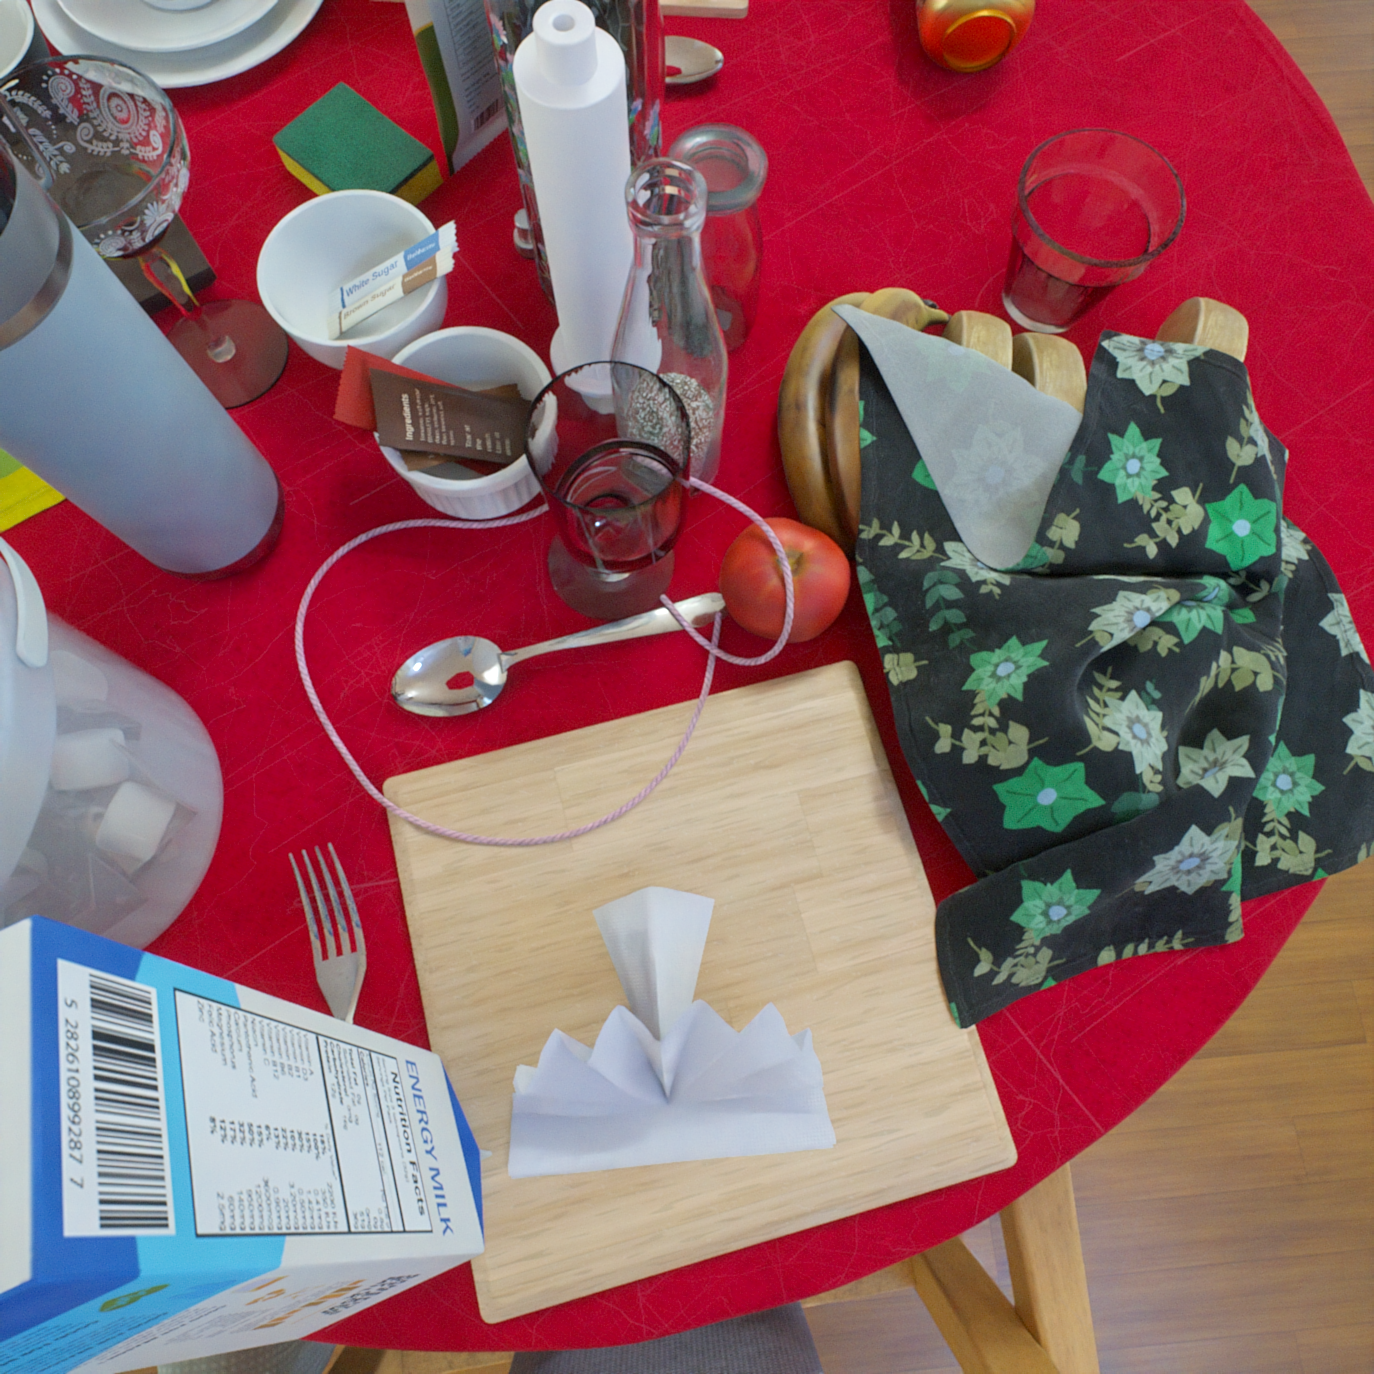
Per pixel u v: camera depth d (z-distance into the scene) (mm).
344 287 538
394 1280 349
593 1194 427
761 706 487
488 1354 685
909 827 477
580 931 457
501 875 464
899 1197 432
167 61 600
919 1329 1089
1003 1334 560
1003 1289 1100
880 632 471
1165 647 441
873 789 476
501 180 586
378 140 564
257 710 497
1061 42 618
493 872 464
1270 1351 1086
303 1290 297
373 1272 319
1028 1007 461
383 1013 458
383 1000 459
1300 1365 1083
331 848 462
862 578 475
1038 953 455
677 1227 424
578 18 329
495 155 591
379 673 503
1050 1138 446
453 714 490
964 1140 434
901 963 454
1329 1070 1166
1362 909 1217
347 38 614
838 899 462
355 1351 659
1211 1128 1147
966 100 605
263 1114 280
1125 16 624
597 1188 428
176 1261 223
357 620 510
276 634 508
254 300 562
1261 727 434
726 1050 400
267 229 575
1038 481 469
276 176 586
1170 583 445
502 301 563
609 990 450
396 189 559
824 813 473
